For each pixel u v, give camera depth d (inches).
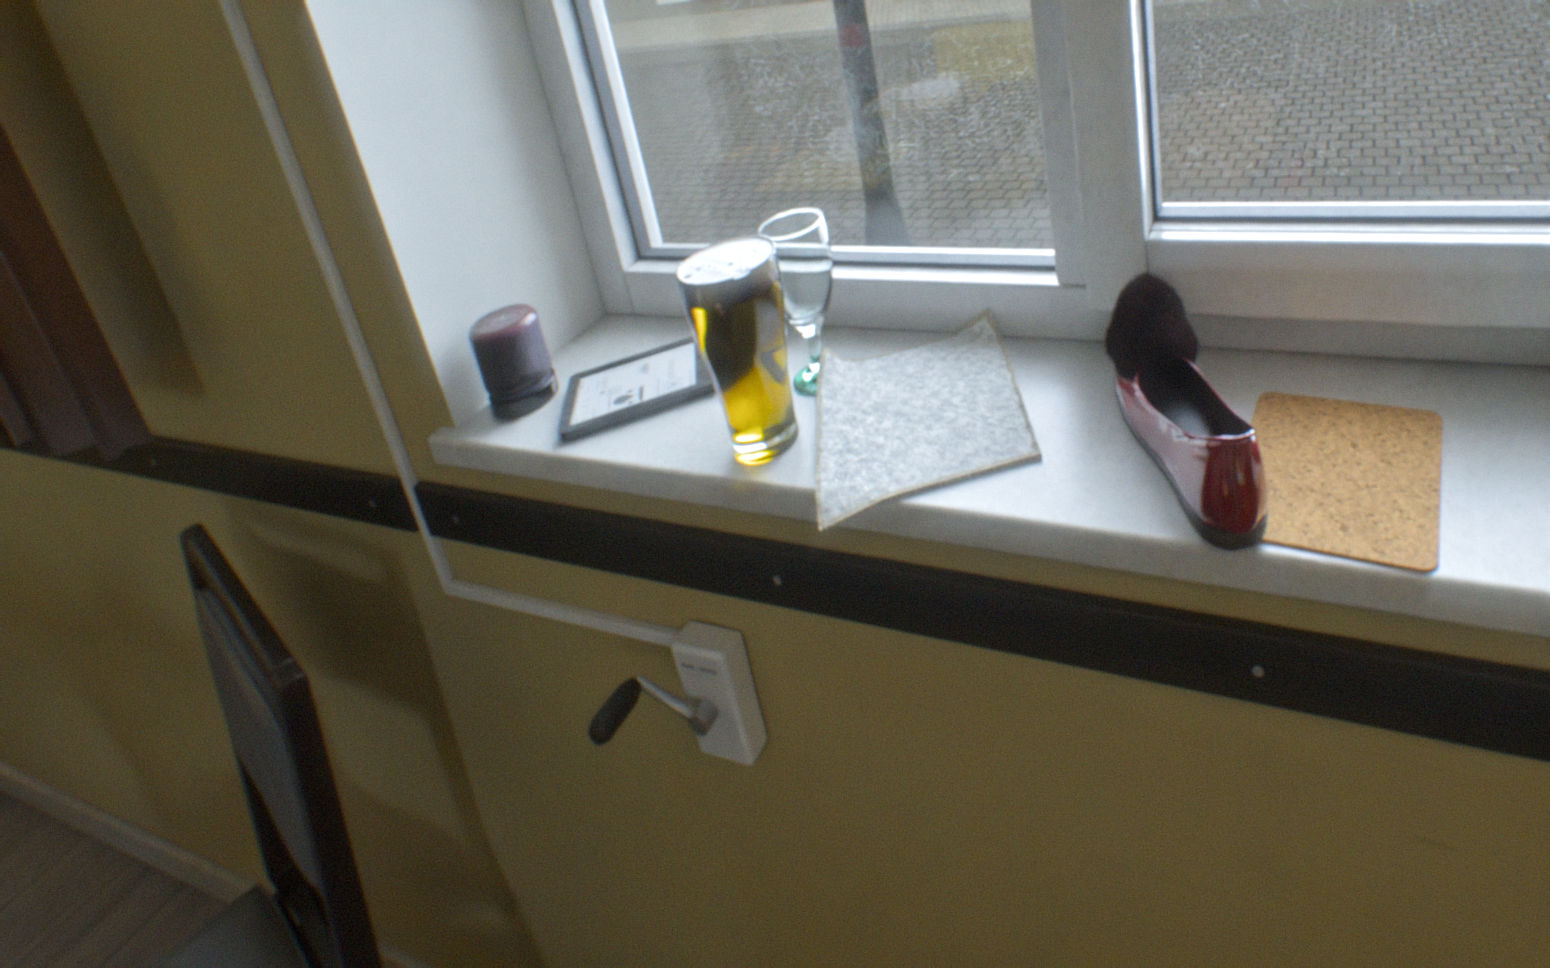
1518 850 26.08
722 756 37.04
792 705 36.36
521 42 40.90
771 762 38.27
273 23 33.64
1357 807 27.68
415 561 43.37
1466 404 28.98
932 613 30.84
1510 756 25.11
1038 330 36.56
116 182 41.50
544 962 54.03
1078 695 30.36
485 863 52.27
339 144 34.66
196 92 36.87
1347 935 29.64
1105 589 28.36
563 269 43.31
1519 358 30.04
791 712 36.55
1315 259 30.52
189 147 38.40
